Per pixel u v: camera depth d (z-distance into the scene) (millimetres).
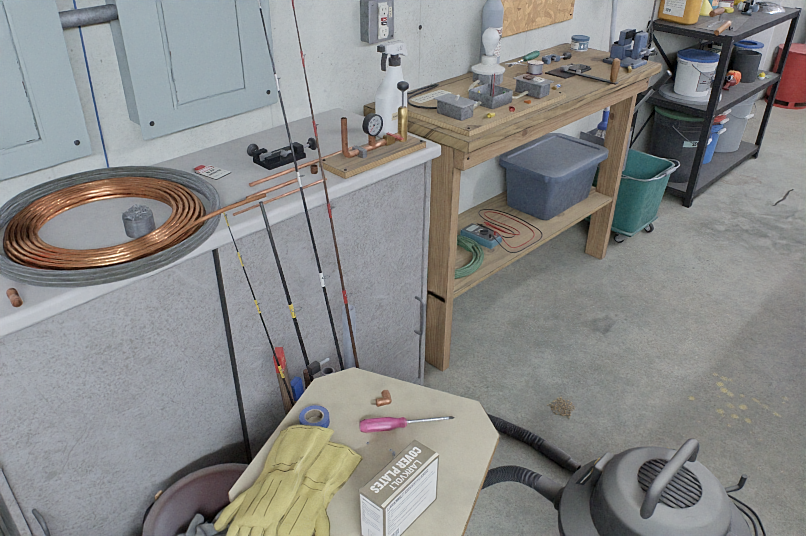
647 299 2817
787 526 1874
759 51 3756
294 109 1957
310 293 1718
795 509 1923
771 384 2376
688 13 3223
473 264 2391
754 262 3075
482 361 2473
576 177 2728
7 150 1347
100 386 1395
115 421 1457
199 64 1578
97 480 1483
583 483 1478
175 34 1507
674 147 3503
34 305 1168
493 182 2867
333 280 1763
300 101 1962
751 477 2023
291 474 1205
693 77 3352
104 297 1322
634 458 1395
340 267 1619
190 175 1542
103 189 1498
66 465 1409
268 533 1109
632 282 2926
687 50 3436
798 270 3020
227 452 1756
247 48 1656
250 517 1139
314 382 1501
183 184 1564
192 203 1438
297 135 1851
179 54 1533
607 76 2437
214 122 1783
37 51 1318
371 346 1999
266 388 1737
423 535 1171
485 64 2256
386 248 1871
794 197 3653
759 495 1966
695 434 2172
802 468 2052
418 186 1866
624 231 3147
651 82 3607
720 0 3611
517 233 2635
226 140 1831
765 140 4363
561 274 2975
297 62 1900
